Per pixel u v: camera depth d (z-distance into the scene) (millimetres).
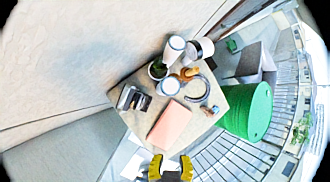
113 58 189
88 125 428
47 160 111
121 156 1298
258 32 1652
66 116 233
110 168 1278
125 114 362
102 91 324
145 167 556
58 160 152
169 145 365
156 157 174
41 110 99
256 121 559
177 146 391
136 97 283
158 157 174
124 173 575
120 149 1294
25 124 60
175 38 216
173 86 219
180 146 393
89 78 184
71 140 264
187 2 129
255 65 802
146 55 304
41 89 75
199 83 393
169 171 96
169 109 361
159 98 375
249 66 904
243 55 1098
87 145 334
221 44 1444
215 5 172
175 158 1403
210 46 221
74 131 309
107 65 197
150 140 356
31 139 89
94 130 452
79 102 242
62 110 183
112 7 73
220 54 1443
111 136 572
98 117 569
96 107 460
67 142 238
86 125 412
